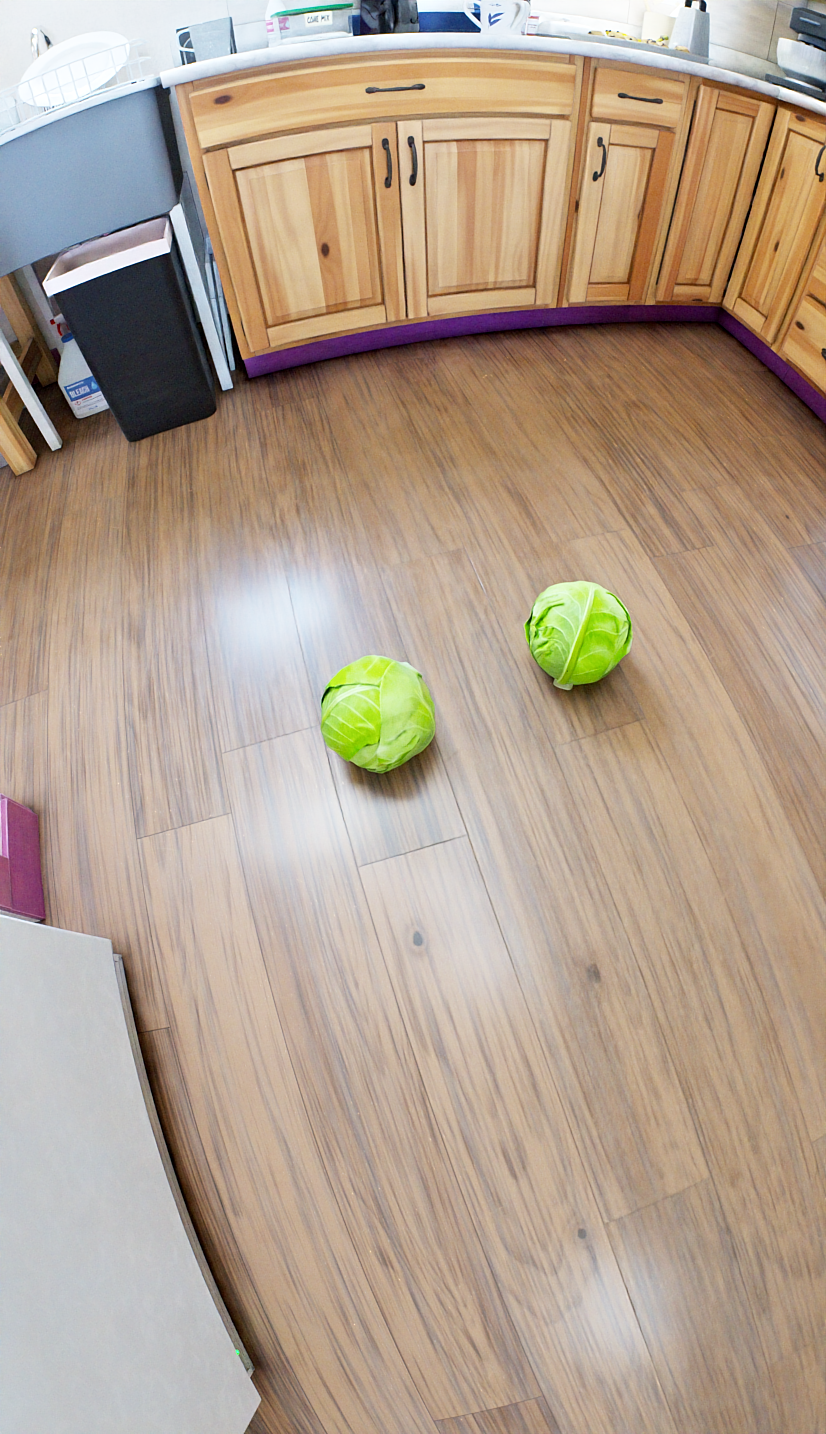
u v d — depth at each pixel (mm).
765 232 1162
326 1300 606
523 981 825
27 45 552
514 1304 604
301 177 924
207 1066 765
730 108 855
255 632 1083
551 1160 708
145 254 916
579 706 1013
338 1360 554
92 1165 479
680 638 1073
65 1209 397
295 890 884
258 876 893
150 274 965
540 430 1330
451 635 1075
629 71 774
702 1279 601
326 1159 711
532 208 1124
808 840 903
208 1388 384
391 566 1145
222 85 666
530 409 1368
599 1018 798
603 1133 723
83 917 856
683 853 902
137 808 938
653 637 1073
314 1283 619
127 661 1063
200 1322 470
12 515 1269
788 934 838
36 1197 369
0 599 1146
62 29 559
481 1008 809
